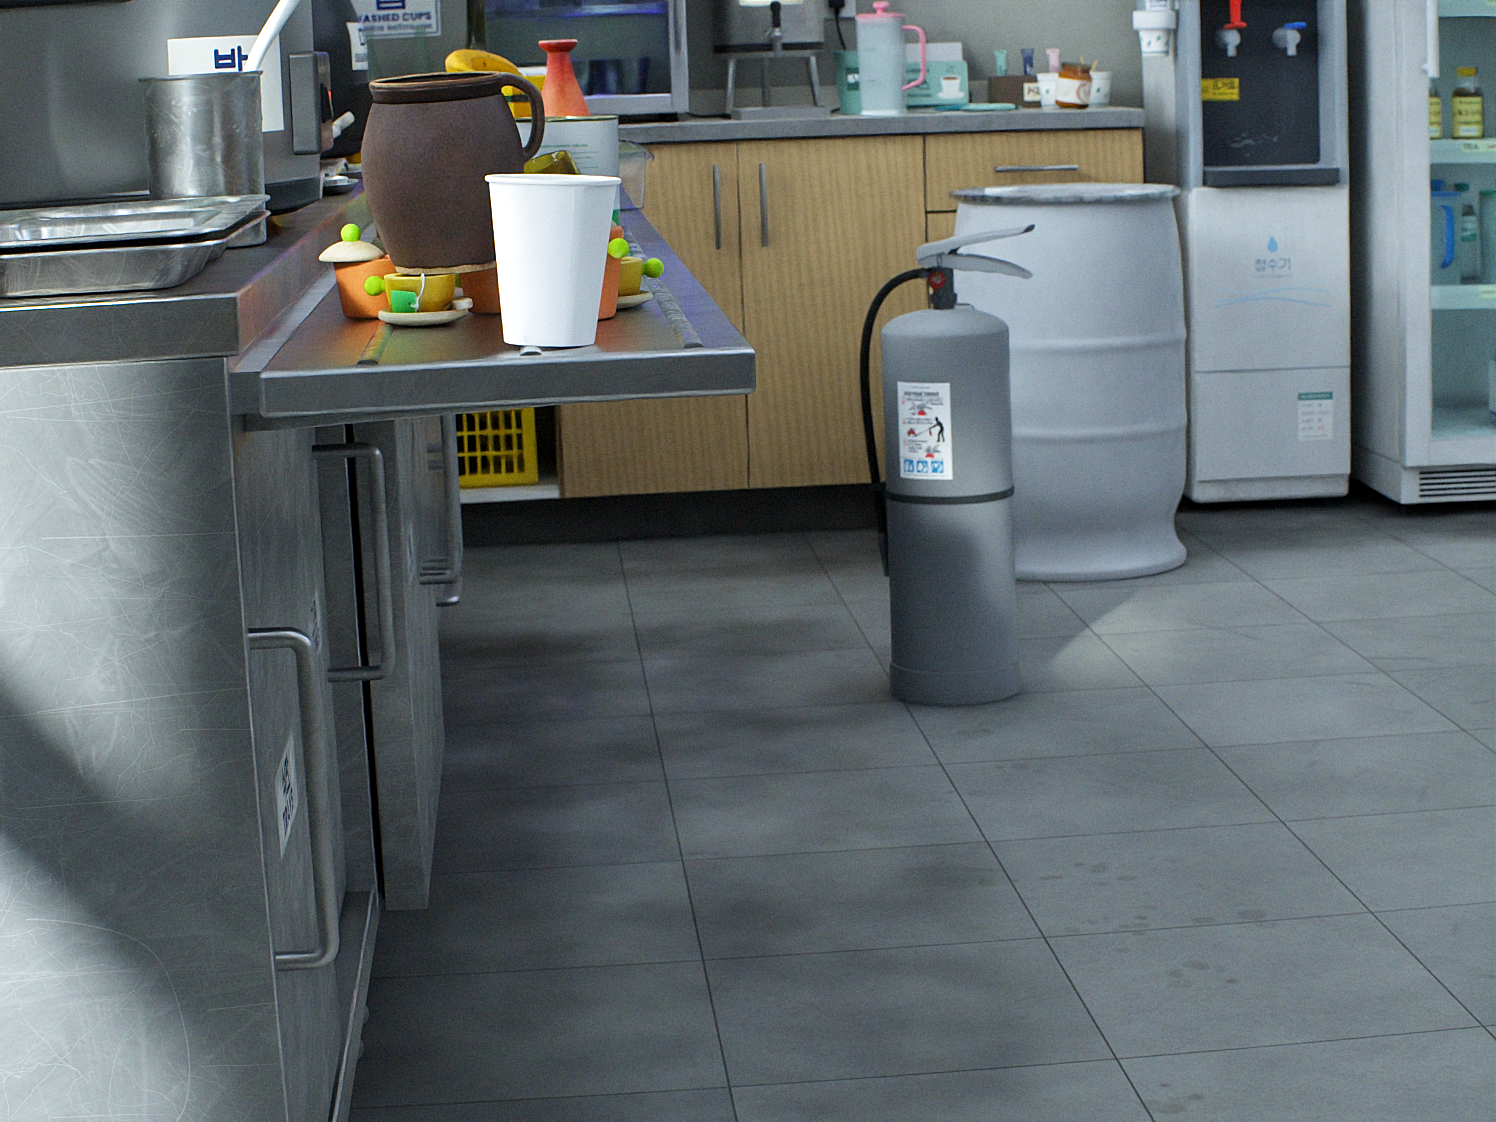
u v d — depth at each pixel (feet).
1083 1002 9.562
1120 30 20.256
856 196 18.591
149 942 5.826
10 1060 5.849
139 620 5.688
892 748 13.178
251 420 5.925
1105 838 11.545
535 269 5.740
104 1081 5.878
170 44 7.274
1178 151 19.130
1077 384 16.807
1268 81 19.155
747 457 18.875
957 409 13.698
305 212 8.663
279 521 6.824
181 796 5.770
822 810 12.145
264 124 7.544
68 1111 5.884
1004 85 19.567
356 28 12.537
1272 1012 9.367
